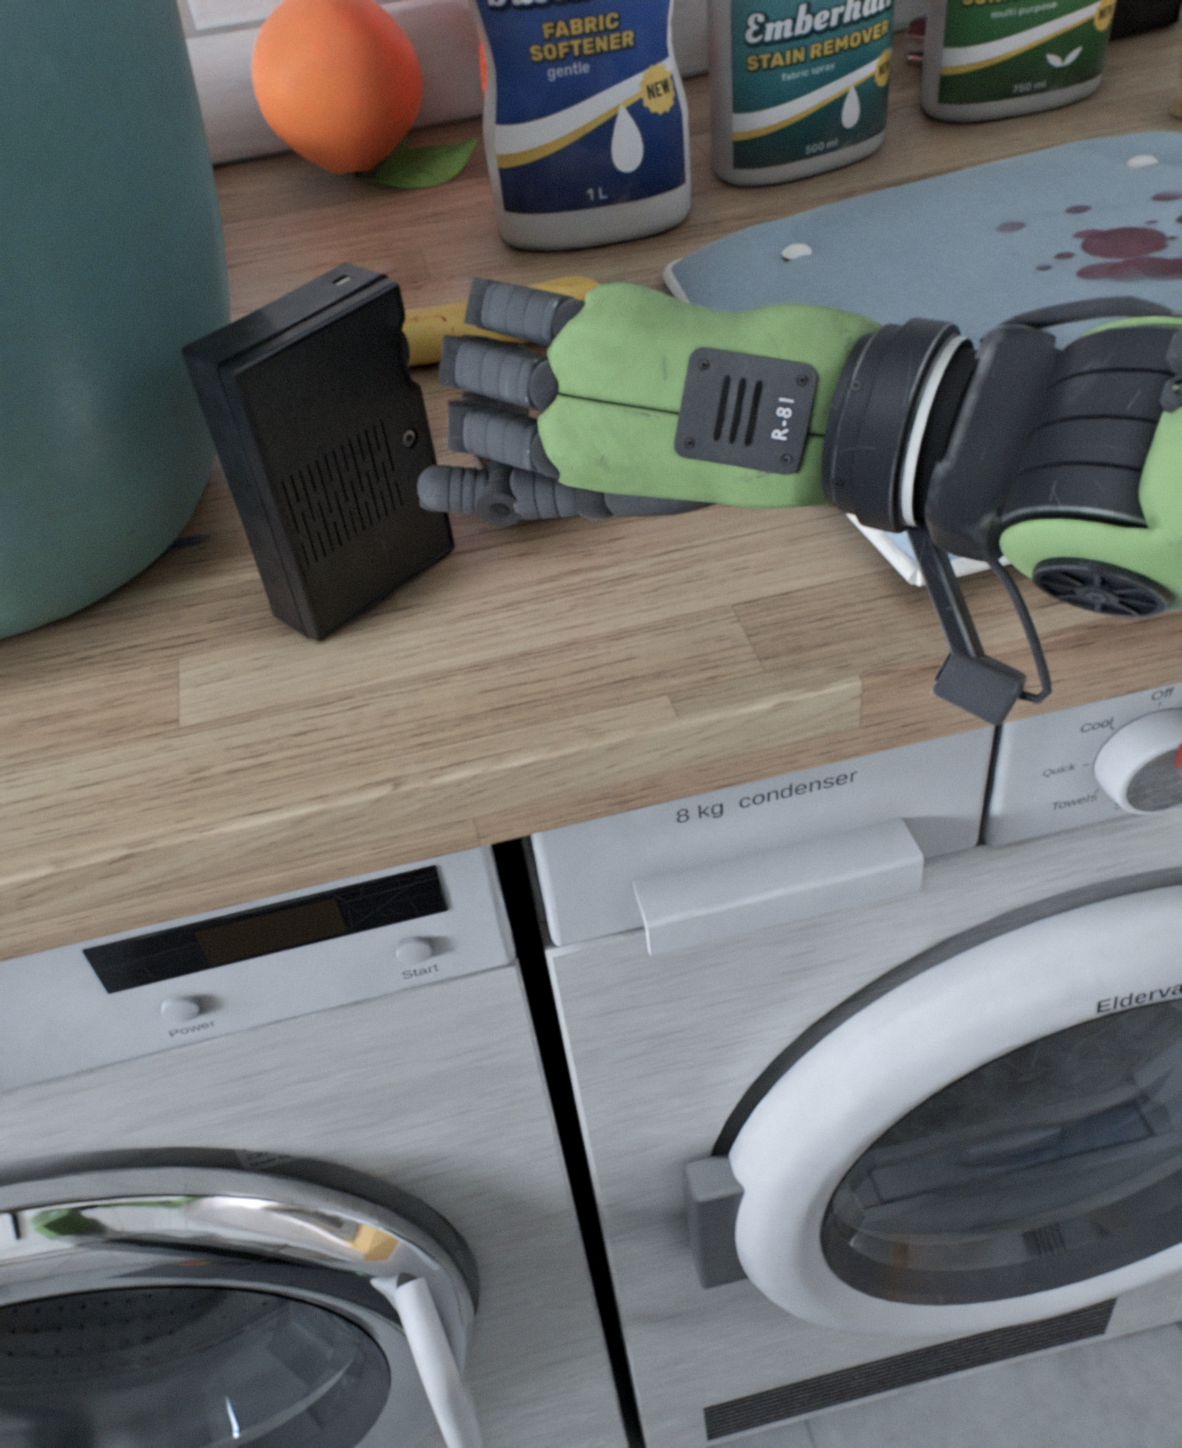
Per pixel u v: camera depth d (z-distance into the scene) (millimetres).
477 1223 800
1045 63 800
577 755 474
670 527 561
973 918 700
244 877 478
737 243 675
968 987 695
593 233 751
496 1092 712
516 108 709
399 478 521
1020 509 387
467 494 468
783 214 765
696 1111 770
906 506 412
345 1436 872
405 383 503
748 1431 1131
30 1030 590
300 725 496
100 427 482
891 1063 707
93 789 482
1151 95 821
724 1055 737
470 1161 752
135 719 508
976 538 402
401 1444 866
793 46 741
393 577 542
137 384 487
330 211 835
